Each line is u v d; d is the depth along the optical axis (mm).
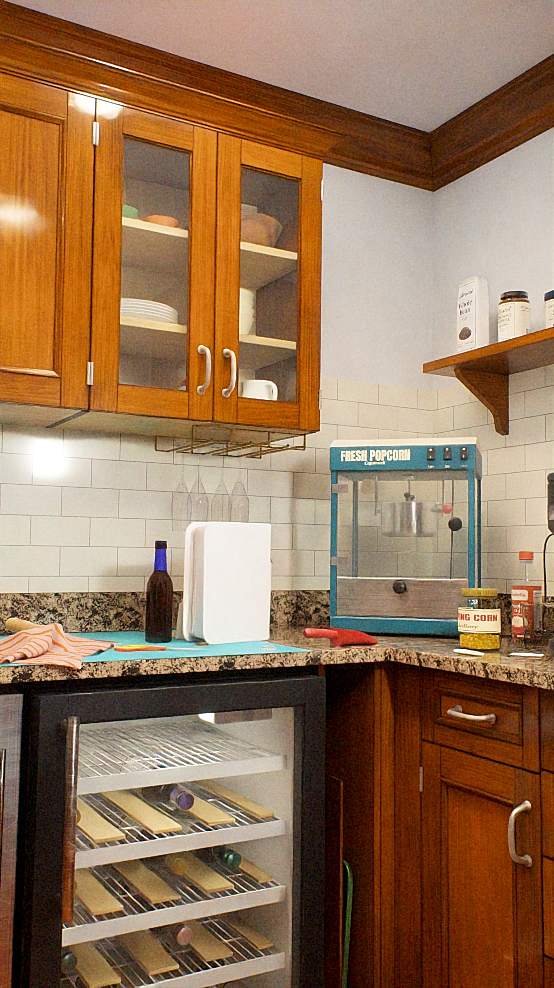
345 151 2744
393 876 1996
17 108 1938
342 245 2750
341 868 1967
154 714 1694
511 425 2568
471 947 1788
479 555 2487
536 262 2526
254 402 2185
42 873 1579
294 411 2239
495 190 2685
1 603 2178
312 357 2273
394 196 2858
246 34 2300
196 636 2011
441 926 1853
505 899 1713
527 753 1668
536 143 2549
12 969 1592
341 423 2704
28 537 2229
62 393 1953
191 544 2030
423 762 1925
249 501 2537
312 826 1848
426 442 2265
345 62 2422
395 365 2826
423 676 1936
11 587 2203
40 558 2241
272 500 2574
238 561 2045
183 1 2170
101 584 2314
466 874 1808
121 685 1732
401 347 2841
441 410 2839
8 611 2185
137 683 1748
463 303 2543
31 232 1947
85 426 2231
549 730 1624
